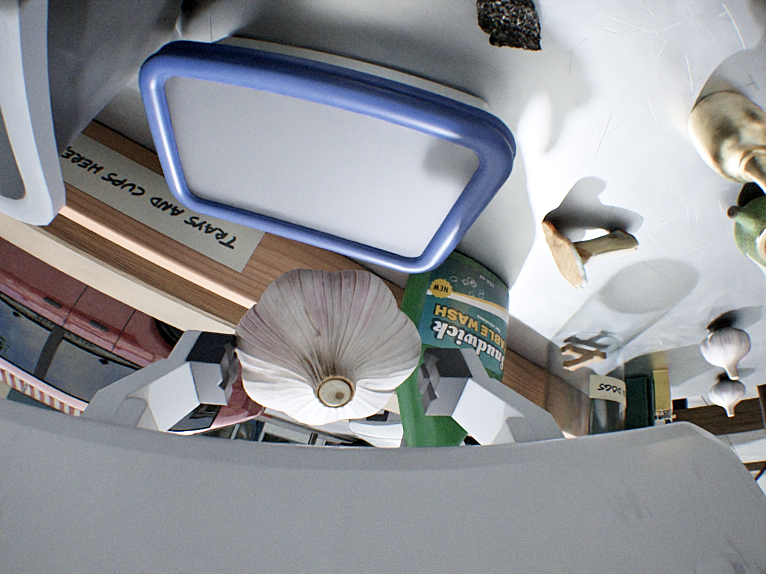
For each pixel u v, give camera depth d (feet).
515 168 0.685
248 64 0.401
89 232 0.920
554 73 0.480
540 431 0.249
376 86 0.435
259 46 0.496
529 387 1.484
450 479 0.177
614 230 0.754
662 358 1.252
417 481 0.174
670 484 0.173
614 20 0.364
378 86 0.436
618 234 0.731
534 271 0.976
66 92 0.315
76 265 0.996
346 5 0.450
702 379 1.344
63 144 0.389
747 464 2.575
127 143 0.803
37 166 0.291
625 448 0.204
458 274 0.927
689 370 1.292
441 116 0.426
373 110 0.433
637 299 0.960
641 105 0.474
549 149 0.620
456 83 0.548
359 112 0.444
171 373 0.257
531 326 1.264
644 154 0.557
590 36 0.402
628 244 0.706
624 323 1.095
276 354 0.302
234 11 0.474
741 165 0.370
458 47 0.485
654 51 0.381
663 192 0.615
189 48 0.412
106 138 0.767
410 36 0.485
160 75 0.422
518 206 0.777
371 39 0.502
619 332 1.154
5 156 0.394
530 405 0.278
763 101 0.356
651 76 0.421
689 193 0.591
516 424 0.254
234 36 0.523
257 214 0.723
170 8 0.407
